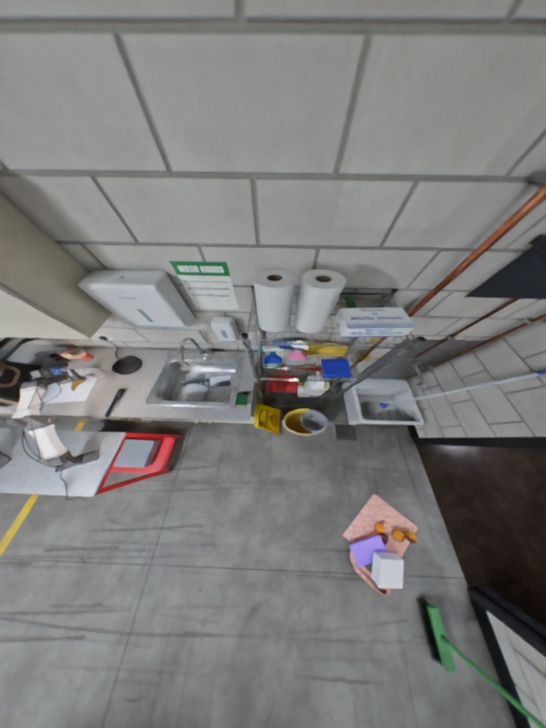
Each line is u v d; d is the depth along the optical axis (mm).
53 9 296
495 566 1343
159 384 1248
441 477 1660
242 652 1128
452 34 306
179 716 1010
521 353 1057
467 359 1357
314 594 1262
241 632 1171
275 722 1002
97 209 560
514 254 652
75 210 564
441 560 1359
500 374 1152
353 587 1281
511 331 1034
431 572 1324
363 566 1337
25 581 1290
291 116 388
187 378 1453
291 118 390
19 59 337
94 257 718
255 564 1343
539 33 303
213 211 555
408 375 1824
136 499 1558
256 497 1569
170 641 1150
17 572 1315
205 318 1061
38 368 1296
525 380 1036
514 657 1026
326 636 1163
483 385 1144
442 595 1262
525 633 983
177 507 1529
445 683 1071
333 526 1465
